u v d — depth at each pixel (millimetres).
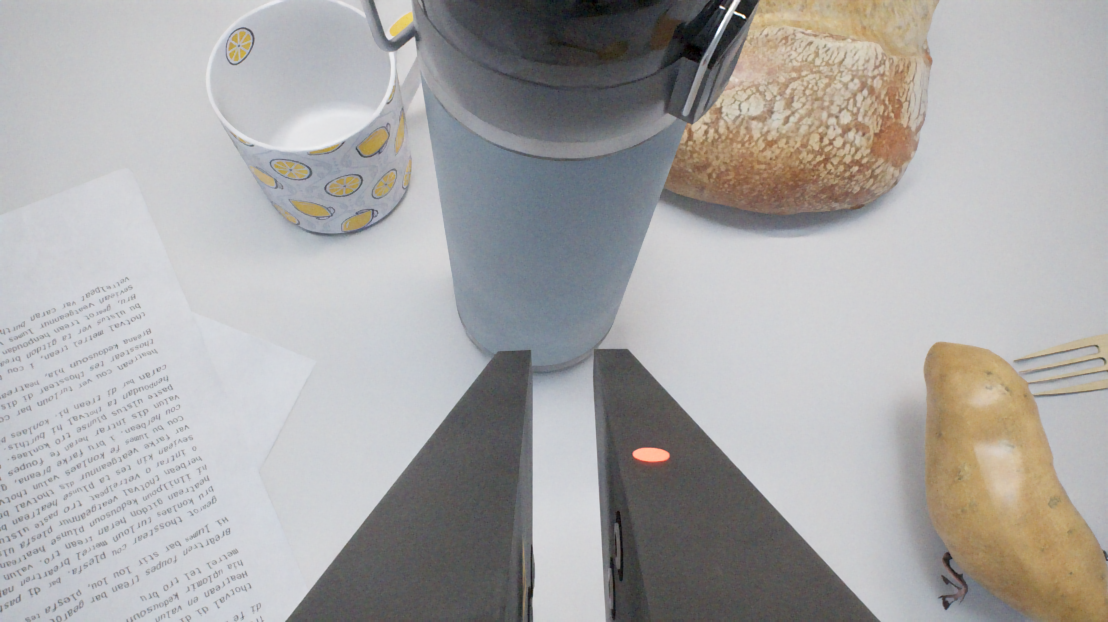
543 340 340
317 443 378
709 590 70
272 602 352
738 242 423
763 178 382
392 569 75
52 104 437
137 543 358
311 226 406
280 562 358
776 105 364
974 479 316
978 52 472
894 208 433
